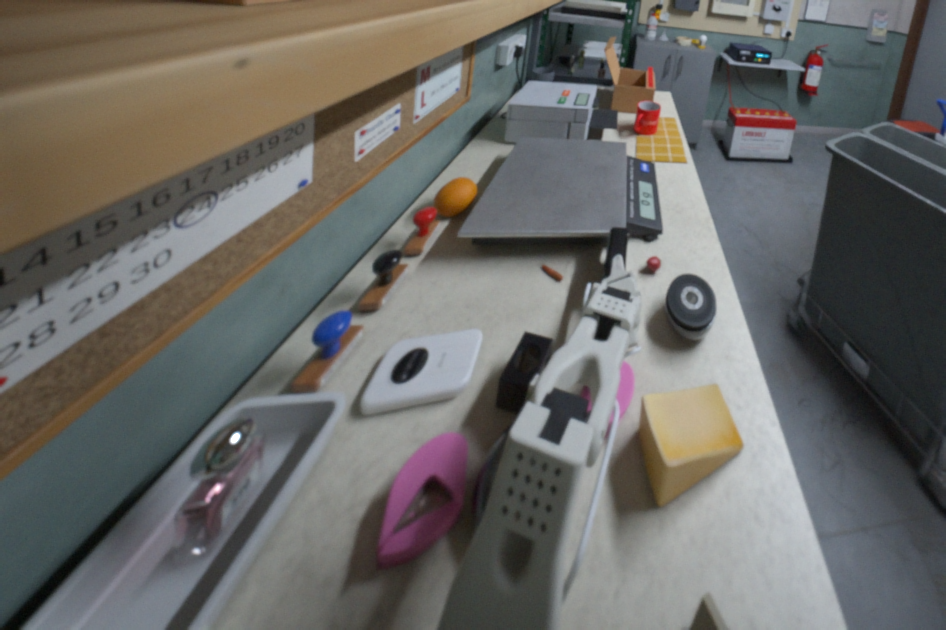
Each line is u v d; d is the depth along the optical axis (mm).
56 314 216
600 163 739
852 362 1023
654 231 609
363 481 297
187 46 50
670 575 271
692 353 434
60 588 217
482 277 496
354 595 245
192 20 62
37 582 233
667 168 842
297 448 308
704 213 698
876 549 758
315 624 233
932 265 881
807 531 303
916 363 901
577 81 1438
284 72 61
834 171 1133
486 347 409
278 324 391
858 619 669
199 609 231
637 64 2232
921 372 886
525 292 483
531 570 167
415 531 269
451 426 338
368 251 533
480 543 172
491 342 415
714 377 411
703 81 2328
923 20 2802
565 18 1345
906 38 2868
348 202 472
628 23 1390
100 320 237
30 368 209
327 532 269
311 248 421
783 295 1359
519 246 557
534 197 606
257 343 369
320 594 244
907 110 2839
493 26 157
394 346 388
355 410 340
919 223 911
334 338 360
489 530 174
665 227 644
